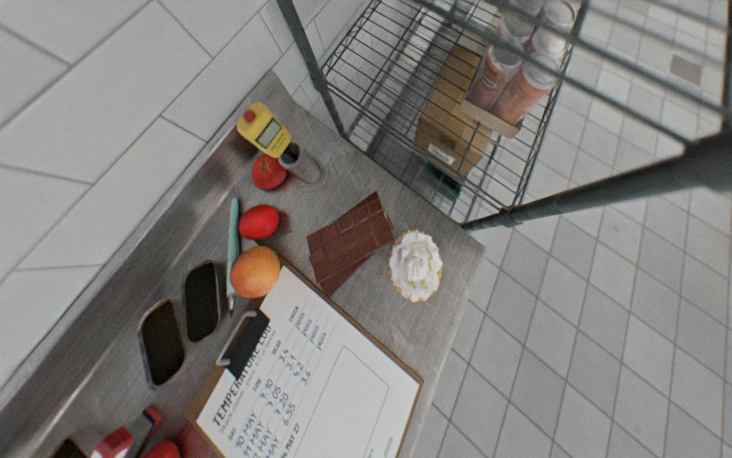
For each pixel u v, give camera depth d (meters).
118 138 0.305
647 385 1.053
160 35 0.298
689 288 1.176
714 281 1.184
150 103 0.320
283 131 0.335
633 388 1.050
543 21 0.175
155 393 0.377
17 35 0.209
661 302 1.159
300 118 0.541
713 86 1.567
